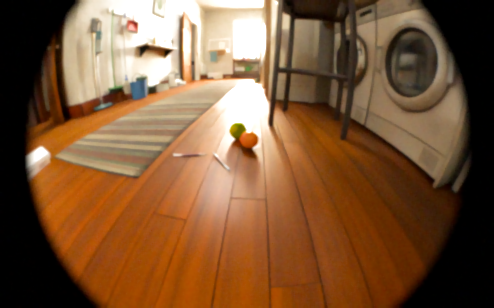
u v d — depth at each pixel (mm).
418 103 383
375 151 566
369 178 400
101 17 1019
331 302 132
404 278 117
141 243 213
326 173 437
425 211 231
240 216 303
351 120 1003
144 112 1080
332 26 1173
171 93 2092
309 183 399
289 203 336
